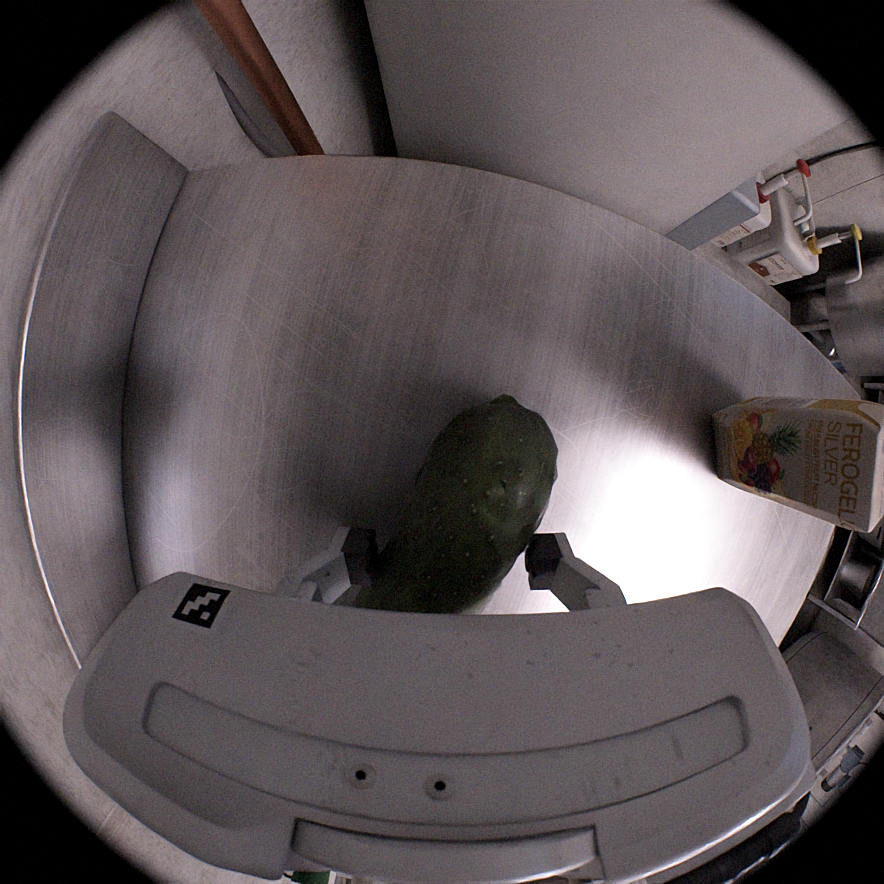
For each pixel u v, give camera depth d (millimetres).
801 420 79
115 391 128
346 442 143
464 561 100
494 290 133
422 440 143
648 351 136
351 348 137
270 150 174
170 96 68
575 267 131
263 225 126
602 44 71
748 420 111
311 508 147
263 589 155
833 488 63
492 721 51
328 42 144
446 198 126
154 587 68
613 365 138
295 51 123
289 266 130
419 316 135
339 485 146
